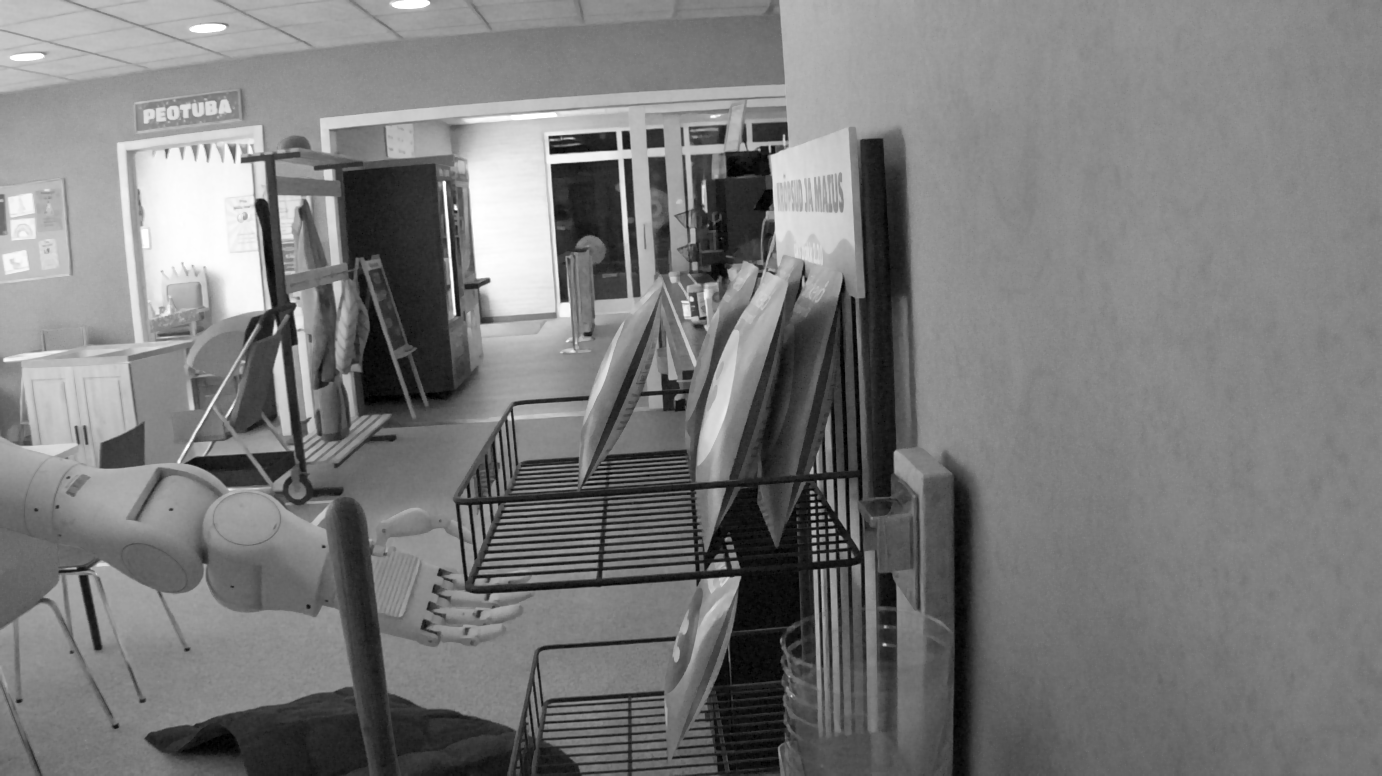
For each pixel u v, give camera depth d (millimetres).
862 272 830
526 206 14260
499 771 2362
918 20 730
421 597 956
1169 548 416
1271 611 337
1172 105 386
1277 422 331
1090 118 464
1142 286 428
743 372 905
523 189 14225
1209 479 381
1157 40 391
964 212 669
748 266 1168
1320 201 296
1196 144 371
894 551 711
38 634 3666
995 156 600
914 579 709
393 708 2704
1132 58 415
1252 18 321
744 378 904
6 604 2516
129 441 3218
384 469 6187
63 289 7151
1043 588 569
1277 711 332
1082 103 471
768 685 1359
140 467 940
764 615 2532
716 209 7057
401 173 8187
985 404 656
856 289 833
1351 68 271
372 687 695
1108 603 481
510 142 14126
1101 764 490
